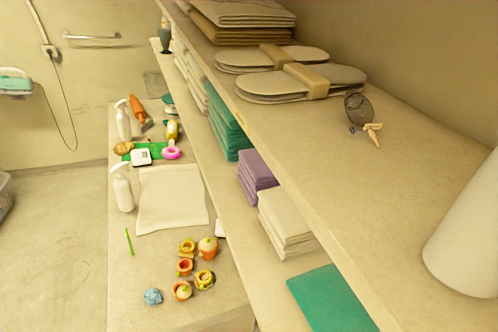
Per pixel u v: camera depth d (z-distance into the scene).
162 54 1.740
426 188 0.349
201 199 1.410
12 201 2.504
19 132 2.586
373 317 0.243
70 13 2.229
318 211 0.305
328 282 0.601
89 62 2.447
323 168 0.366
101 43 2.398
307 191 0.329
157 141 1.794
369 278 0.247
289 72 0.567
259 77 0.540
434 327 0.221
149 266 1.115
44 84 2.435
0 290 1.978
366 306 0.249
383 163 0.385
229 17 0.726
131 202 1.301
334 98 0.544
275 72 0.570
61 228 2.364
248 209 0.773
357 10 0.632
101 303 1.916
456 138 0.453
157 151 1.704
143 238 1.214
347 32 0.670
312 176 0.351
